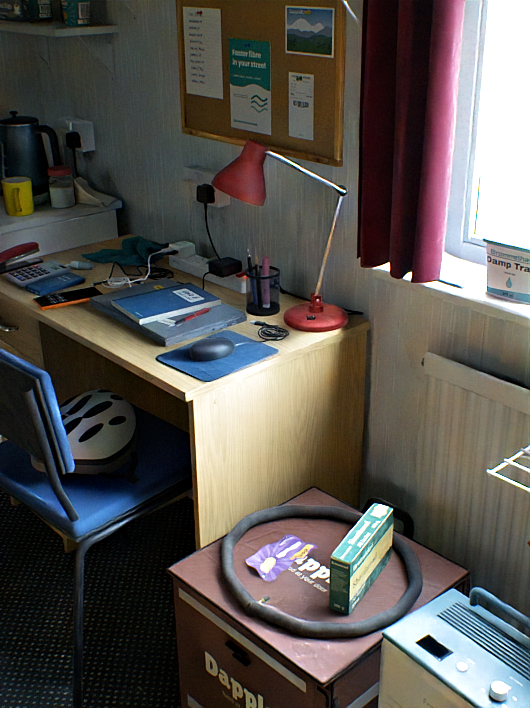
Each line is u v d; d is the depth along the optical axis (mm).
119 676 2041
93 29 2428
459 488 1881
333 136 1972
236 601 1680
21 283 2260
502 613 1891
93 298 2120
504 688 1372
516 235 1752
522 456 1593
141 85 2475
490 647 1473
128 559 2434
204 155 2353
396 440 2113
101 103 2652
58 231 2538
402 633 1507
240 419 1851
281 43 2010
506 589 1863
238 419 1847
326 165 2028
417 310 1946
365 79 1698
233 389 1810
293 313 2021
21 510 2653
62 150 2793
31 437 1752
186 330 1935
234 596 1693
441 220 1710
